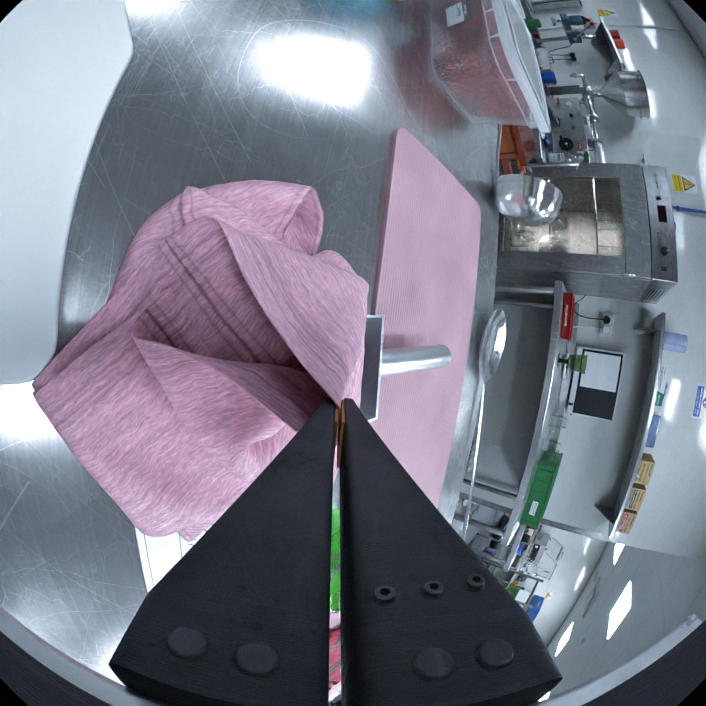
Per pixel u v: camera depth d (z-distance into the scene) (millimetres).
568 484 1764
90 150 97
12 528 86
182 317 146
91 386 118
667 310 1373
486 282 487
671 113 1099
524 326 2048
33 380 103
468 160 402
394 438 331
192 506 146
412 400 347
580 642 2571
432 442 403
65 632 94
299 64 180
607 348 1660
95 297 124
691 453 1195
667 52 899
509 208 443
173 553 163
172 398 143
